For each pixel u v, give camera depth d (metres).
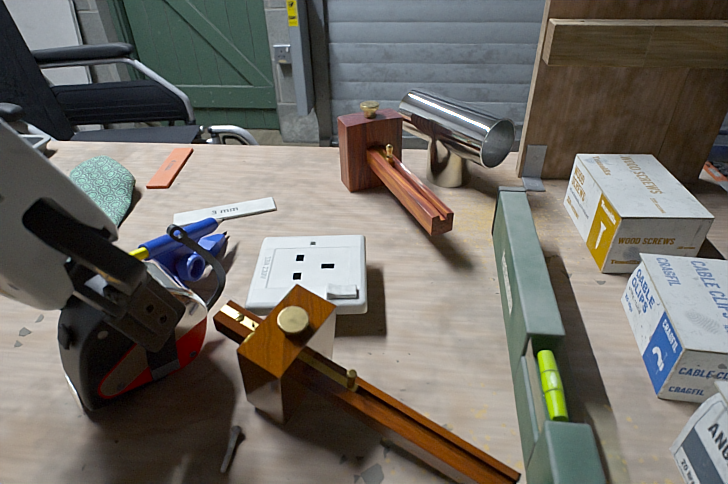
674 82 0.442
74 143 0.625
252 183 0.521
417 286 0.375
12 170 0.176
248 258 0.410
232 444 0.263
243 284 0.381
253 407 0.287
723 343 0.261
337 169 0.544
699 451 0.232
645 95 0.452
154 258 0.346
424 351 0.320
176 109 1.422
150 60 2.546
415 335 0.332
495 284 0.374
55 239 0.190
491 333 0.332
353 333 0.335
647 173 0.404
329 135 2.398
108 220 0.215
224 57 2.473
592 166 0.417
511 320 0.312
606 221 0.374
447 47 2.109
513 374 0.295
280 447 0.265
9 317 0.356
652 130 0.471
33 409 0.288
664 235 0.357
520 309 0.287
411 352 0.320
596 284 0.372
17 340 0.336
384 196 0.491
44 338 0.337
